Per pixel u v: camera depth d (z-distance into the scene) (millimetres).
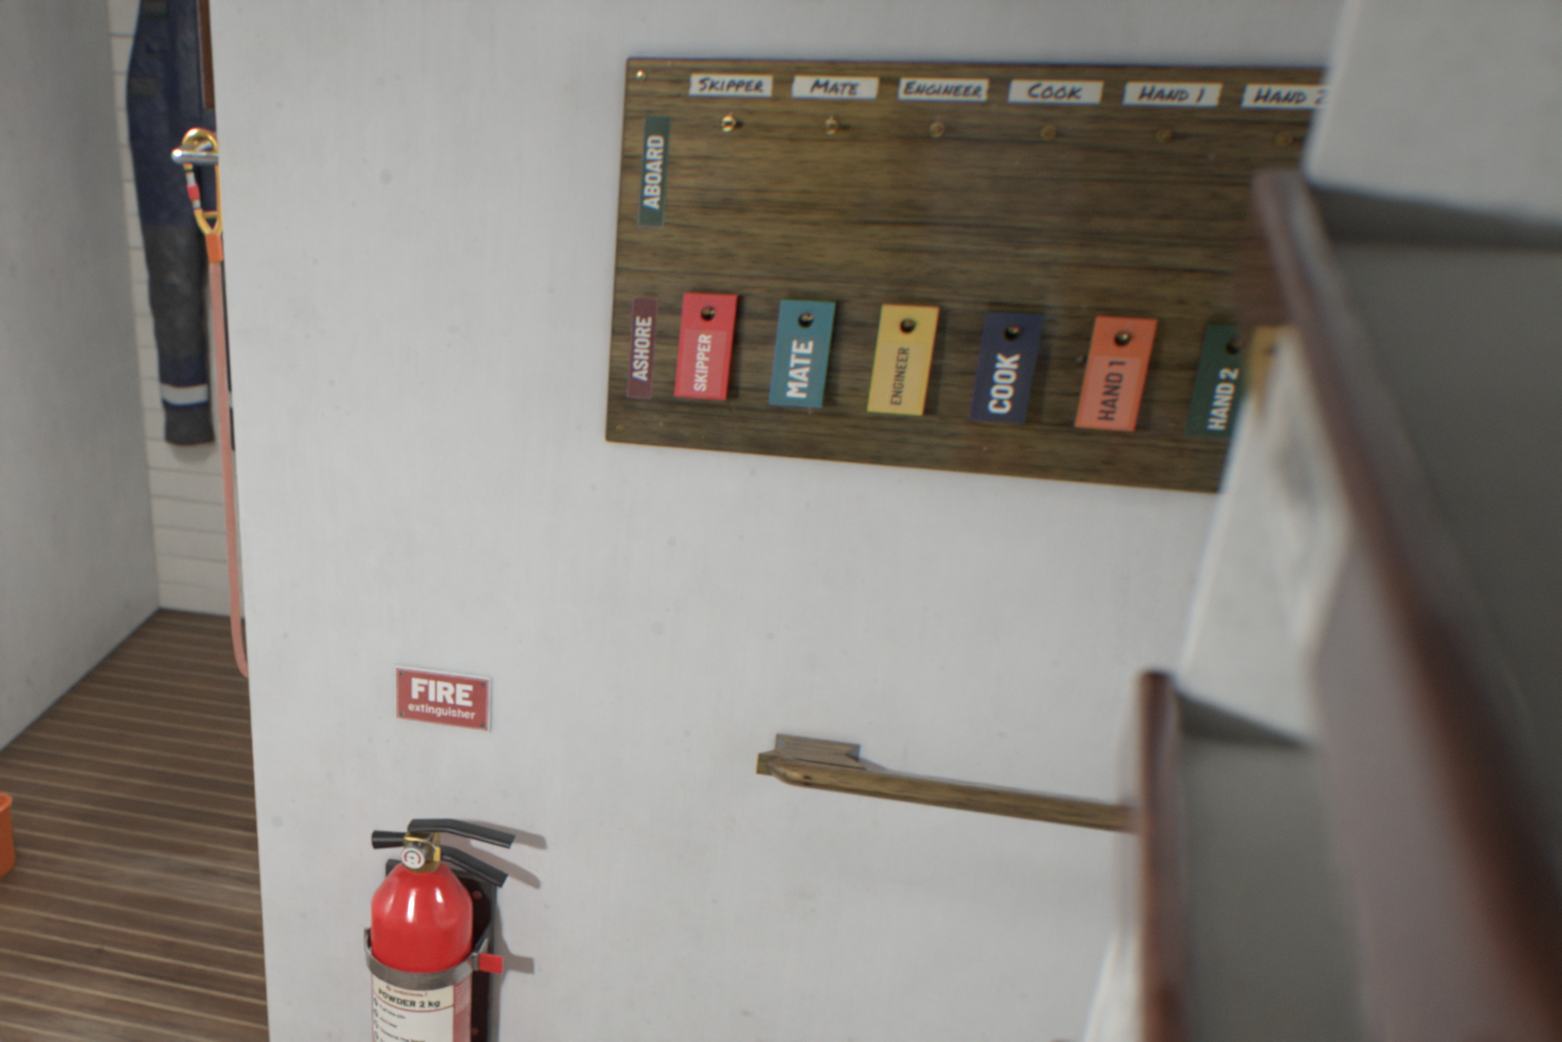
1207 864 489
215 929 3256
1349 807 241
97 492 4106
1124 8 1337
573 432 1660
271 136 1619
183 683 4142
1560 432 340
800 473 1604
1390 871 214
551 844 1903
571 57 1493
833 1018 1887
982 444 1519
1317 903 471
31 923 3294
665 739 1789
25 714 3963
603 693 1788
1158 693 543
